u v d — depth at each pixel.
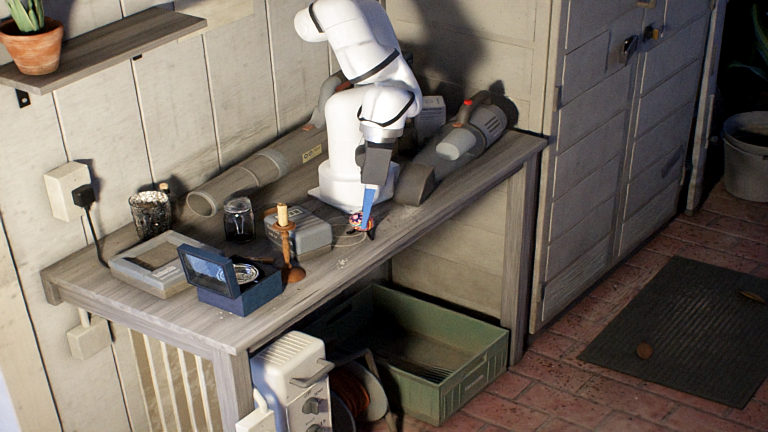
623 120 3.112
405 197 2.523
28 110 2.165
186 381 2.514
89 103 2.274
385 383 3.028
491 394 3.116
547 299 3.195
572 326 3.359
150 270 2.287
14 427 2.455
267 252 2.383
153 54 2.354
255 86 2.636
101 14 2.209
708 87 3.493
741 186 3.898
